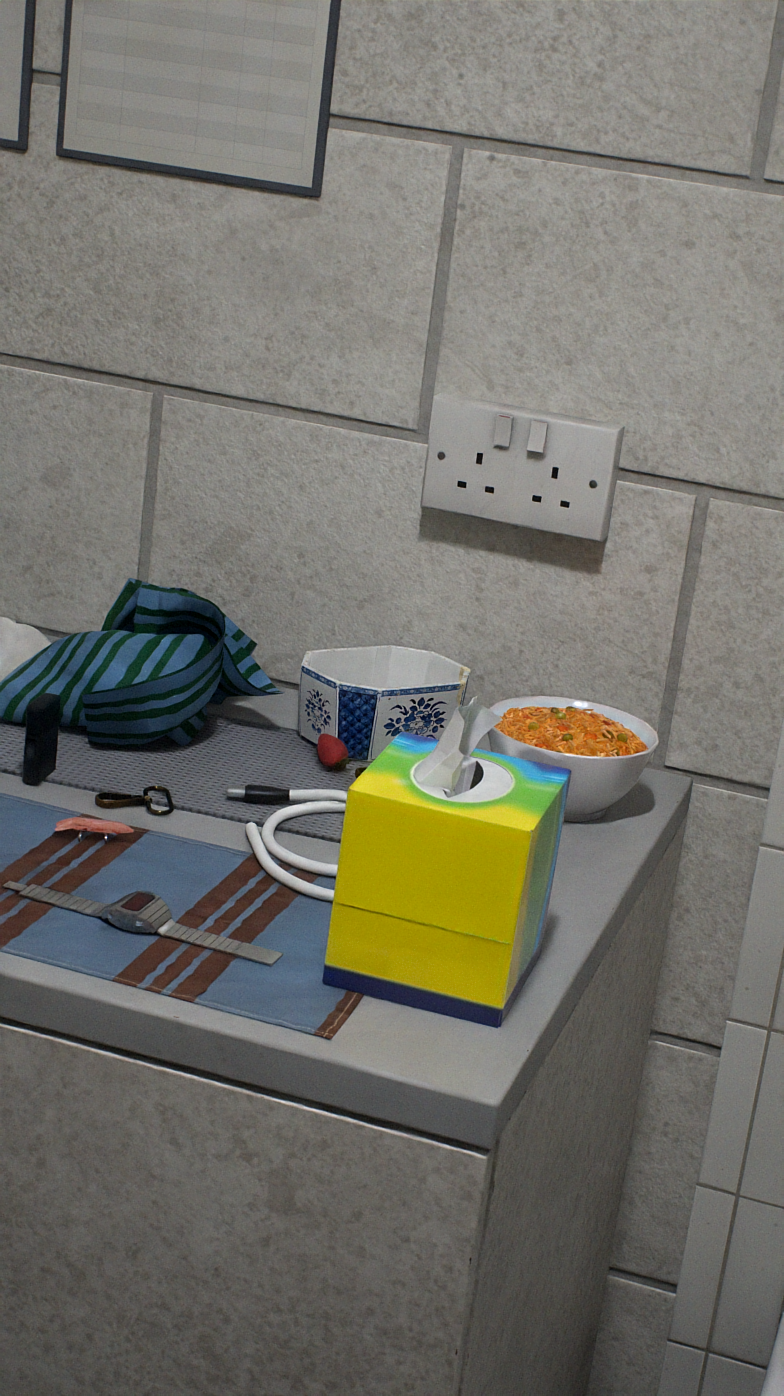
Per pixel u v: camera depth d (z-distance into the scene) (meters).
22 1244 1.309
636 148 1.584
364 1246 1.235
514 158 1.614
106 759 1.586
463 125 1.618
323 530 1.744
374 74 1.628
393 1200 1.220
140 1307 1.296
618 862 1.526
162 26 1.663
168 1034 1.235
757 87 1.546
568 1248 1.580
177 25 1.659
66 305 1.758
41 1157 1.287
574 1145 1.498
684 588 1.669
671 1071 1.784
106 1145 1.270
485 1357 1.321
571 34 1.576
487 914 1.246
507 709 1.638
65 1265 1.304
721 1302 1.824
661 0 1.550
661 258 1.601
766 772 1.687
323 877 1.438
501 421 1.641
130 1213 1.278
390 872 1.256
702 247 1.590
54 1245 1.302
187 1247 1.273
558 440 1.638
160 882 1.399
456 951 1.259
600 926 1.419
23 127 1.722
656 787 1.678
